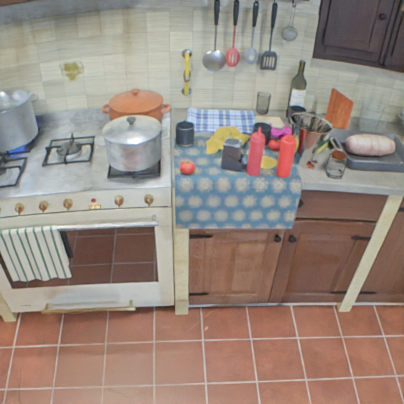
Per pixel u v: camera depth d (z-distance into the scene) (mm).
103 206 1686
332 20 1567
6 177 1655
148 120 1556
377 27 1575
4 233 1675
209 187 1596
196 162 1637
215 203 1657
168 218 1762
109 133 1511
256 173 1586
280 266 2069
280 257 2014
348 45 1675
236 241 1915
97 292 2142
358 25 1583
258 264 2059
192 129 1623
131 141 1488
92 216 1721
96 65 1661
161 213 1736
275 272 2109
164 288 2149
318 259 2036
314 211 1773
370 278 2166
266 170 1624
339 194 1693
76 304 2221
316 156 1707
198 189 1599
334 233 1889
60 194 1612
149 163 1599
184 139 1651
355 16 1544
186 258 1992
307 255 2010
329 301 2324
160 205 1704
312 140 1511
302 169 1648
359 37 1638
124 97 1655
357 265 2077
